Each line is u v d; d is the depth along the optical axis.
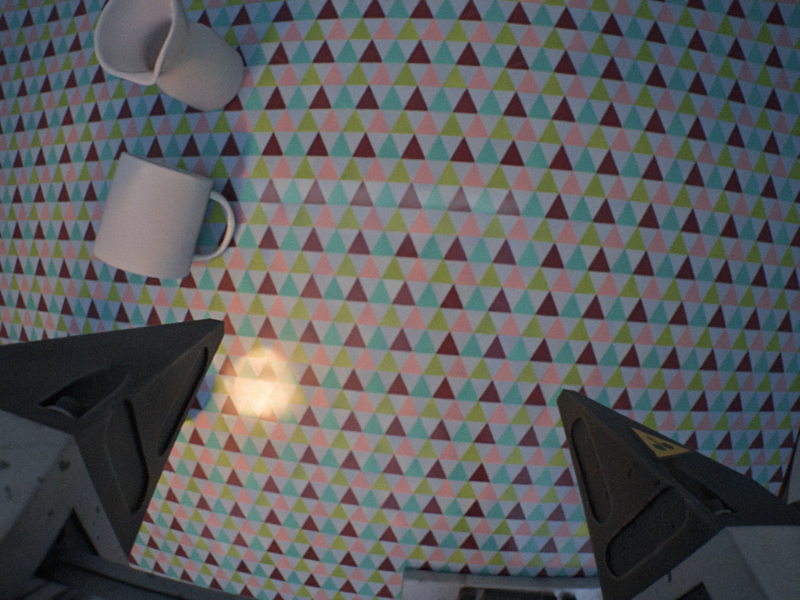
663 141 0.318
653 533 0.073
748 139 0.309
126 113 0.359
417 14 0.323
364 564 0.404
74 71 0.358
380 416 0.377
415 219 0.349
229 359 0.384
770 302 0.327
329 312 0.367
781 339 0.330
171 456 0.408
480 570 0.393
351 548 0.402
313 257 0.361
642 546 0.074
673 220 0.327
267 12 0.333
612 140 0.323
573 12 0.310
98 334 0.079
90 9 0.346
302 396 0.382
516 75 0.323
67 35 0.353
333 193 0.352
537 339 0.353
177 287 0.378
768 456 0.347
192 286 0.377
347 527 0.399
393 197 0.348
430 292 0.356
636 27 0.306
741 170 0.314
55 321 0.400
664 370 0.346
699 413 0.348
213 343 0.103
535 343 0.354
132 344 0.080
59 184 0.377
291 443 0.390
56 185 0.377
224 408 0.392
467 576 0.389
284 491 0.399
